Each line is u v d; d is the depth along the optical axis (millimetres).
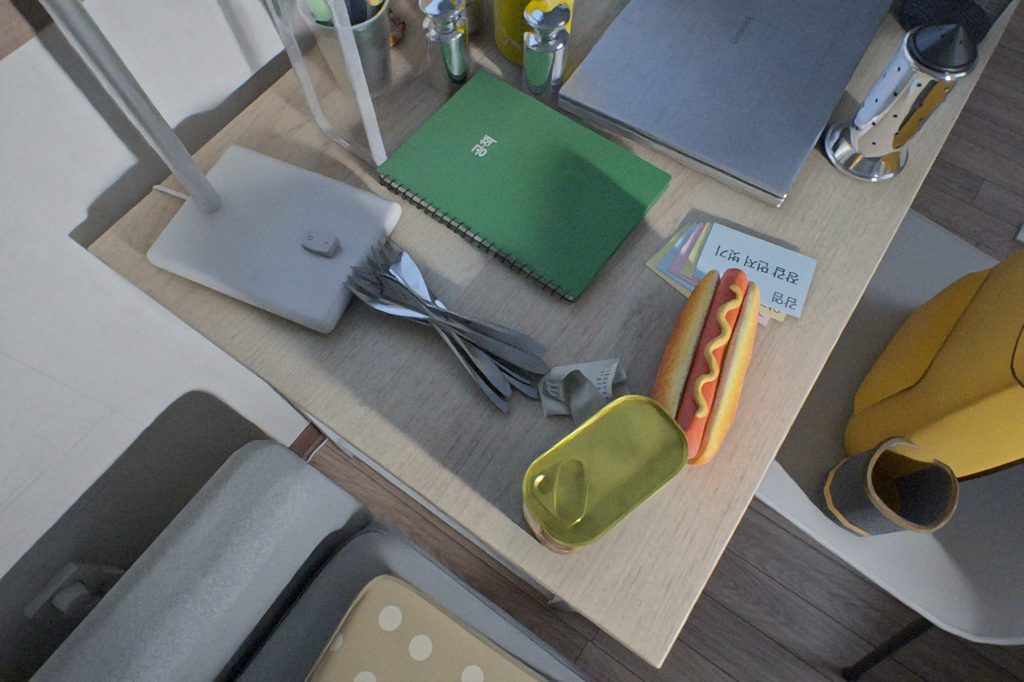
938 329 632
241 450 700
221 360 817
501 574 1104
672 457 369
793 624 1068
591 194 529
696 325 443
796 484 699
